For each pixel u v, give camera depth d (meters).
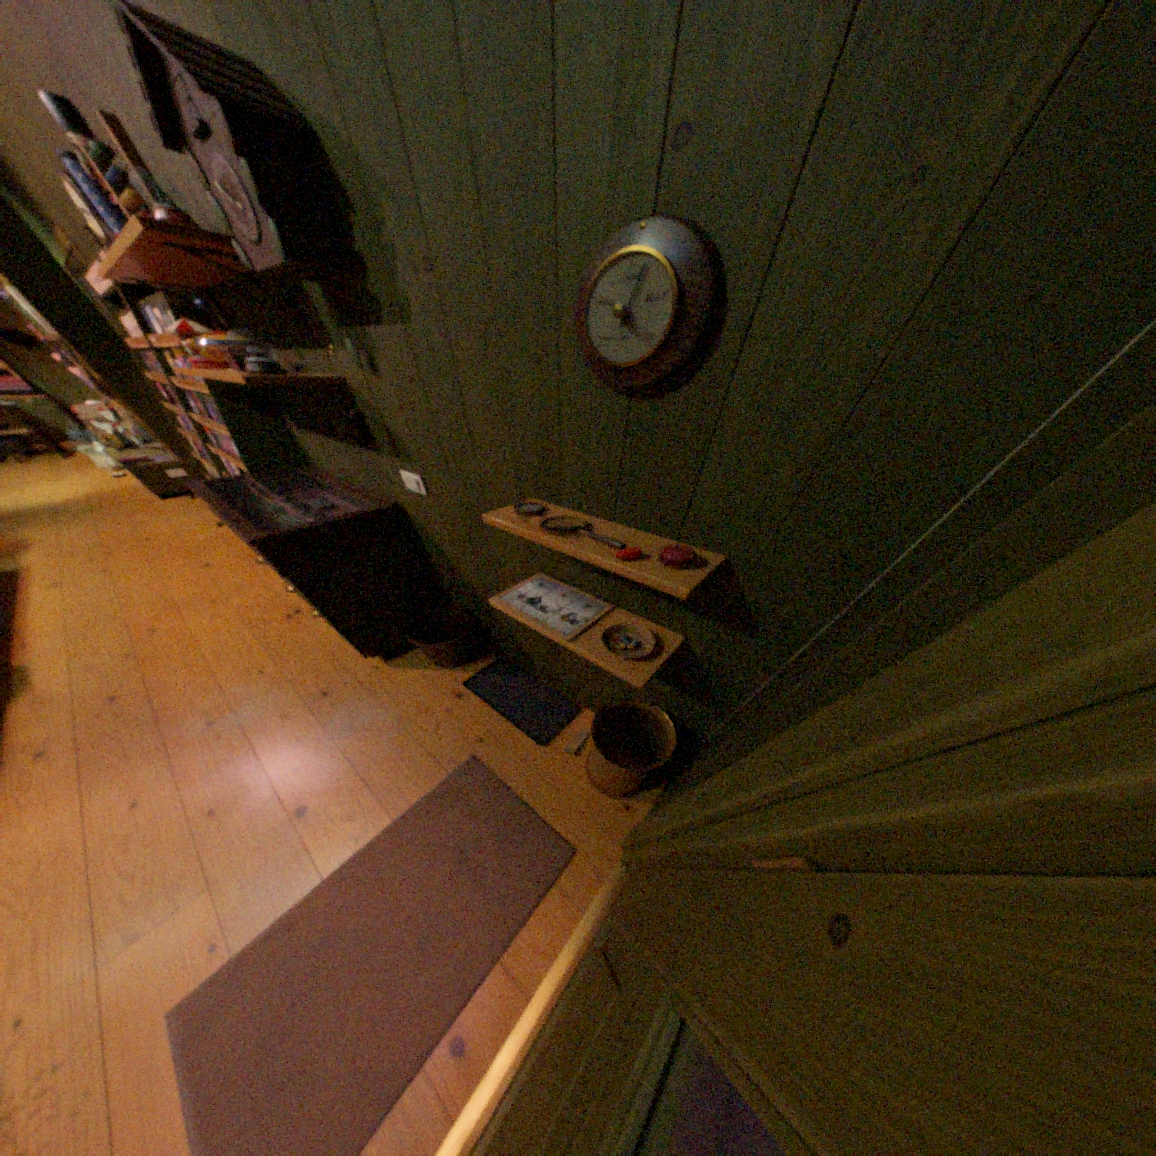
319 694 1.406
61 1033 0.690
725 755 0.555
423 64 0.371
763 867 0.269
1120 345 0.230
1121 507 0.145
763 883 0.269
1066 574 0.125
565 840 0.991
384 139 0.447
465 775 1.140
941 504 0.336
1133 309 0.220
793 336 0.326
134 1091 0.638
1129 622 0.094
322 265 0.599
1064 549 0.160
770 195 0.282
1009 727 0.122
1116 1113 0.077
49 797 1.055
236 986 0.745
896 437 0.326
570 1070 0.396
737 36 0.246
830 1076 0.135
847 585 0.441
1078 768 0.098
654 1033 0.282
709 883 0.364
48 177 1.354
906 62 0.216
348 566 1.186
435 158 0.423
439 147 0.413
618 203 0.343
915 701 0.159
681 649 0.745
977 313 0.256
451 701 1.395
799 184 0.270
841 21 0.220
